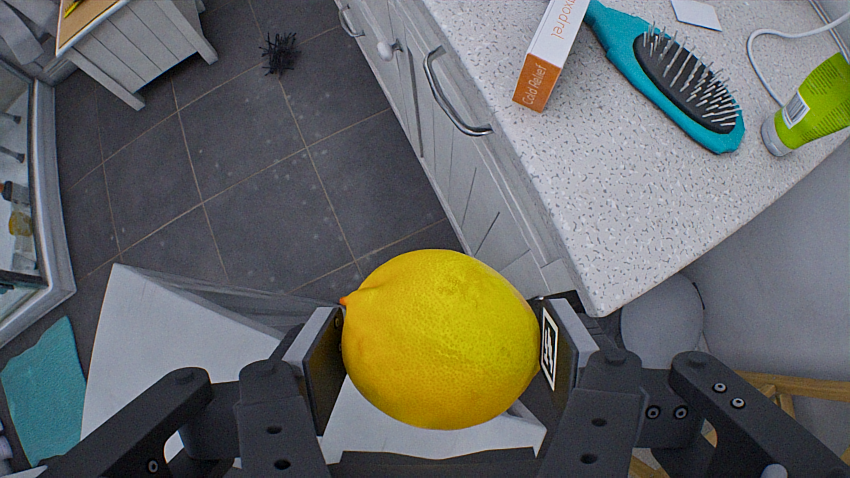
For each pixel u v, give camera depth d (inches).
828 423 18.72
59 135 50.10
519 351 4.56
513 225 19.03
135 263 45.93
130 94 45.60
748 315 27.98
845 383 15.62
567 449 2.18
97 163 48.56
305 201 45.69
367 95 47.17
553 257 16.34
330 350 4.71
